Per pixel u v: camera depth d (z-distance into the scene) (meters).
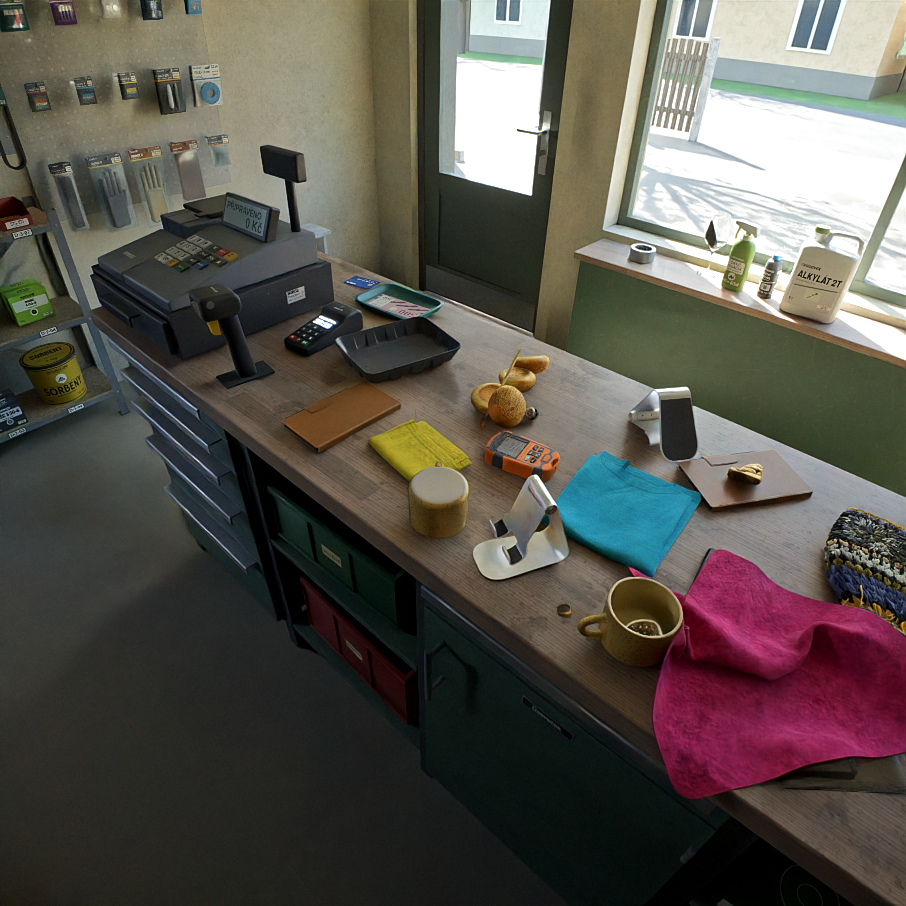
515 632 0.717
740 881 0.821
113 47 2.167
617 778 0.770
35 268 2.328
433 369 1.203
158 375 1.226
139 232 2.583
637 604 0.733
